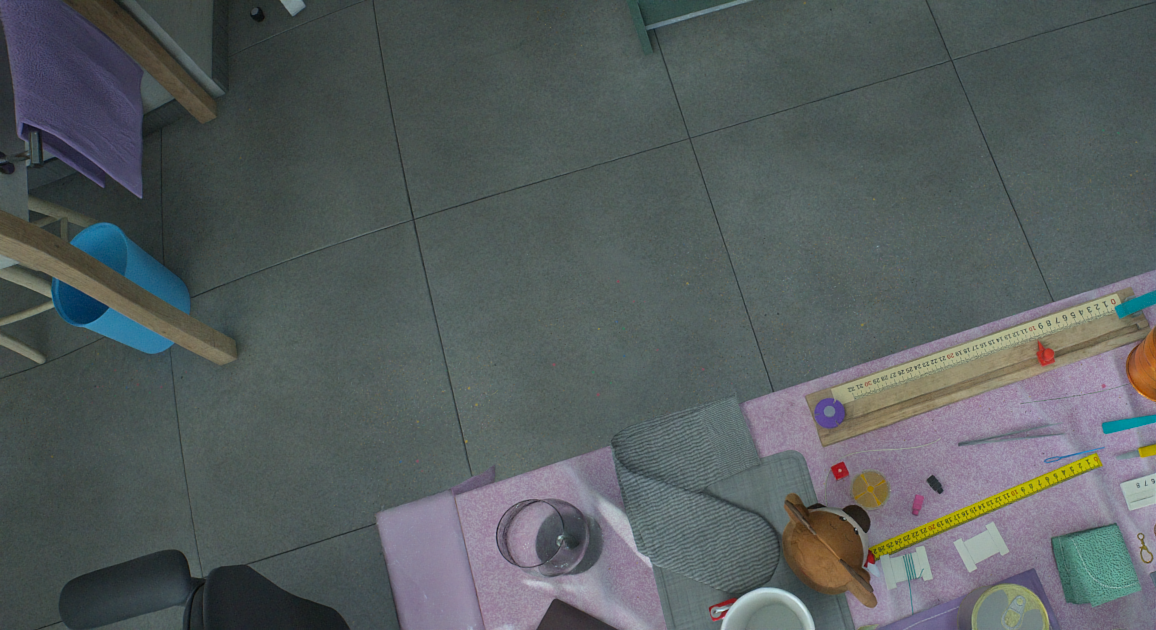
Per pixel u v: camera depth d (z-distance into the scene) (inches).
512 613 37.97
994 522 38.96
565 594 38.18
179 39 70.07
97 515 67.94
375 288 73.27
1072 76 78.47
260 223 74.91
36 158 46.87
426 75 78.61
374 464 69.40
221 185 75.95
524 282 73.40
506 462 69.44
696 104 77.77
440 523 38.98
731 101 77.85
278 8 80.98
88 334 72.30
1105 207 75.14
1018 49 79.20
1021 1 80.53
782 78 78.45
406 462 69.44
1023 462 39.66
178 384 71.08
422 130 77.14
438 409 70.56
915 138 76.89
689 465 39.20
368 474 69.19
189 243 74.50
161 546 67.41
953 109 77.63
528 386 71.06
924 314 72.64
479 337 72.14
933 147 76.66
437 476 69.15
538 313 72.68
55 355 71.77
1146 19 80.06
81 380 71.14
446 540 38.80
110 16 60.65
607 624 37.69
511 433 70.05
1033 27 79.80
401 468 69.32
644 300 72.98
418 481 69.05
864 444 39.88
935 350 41.05
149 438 69.82
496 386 71.06
